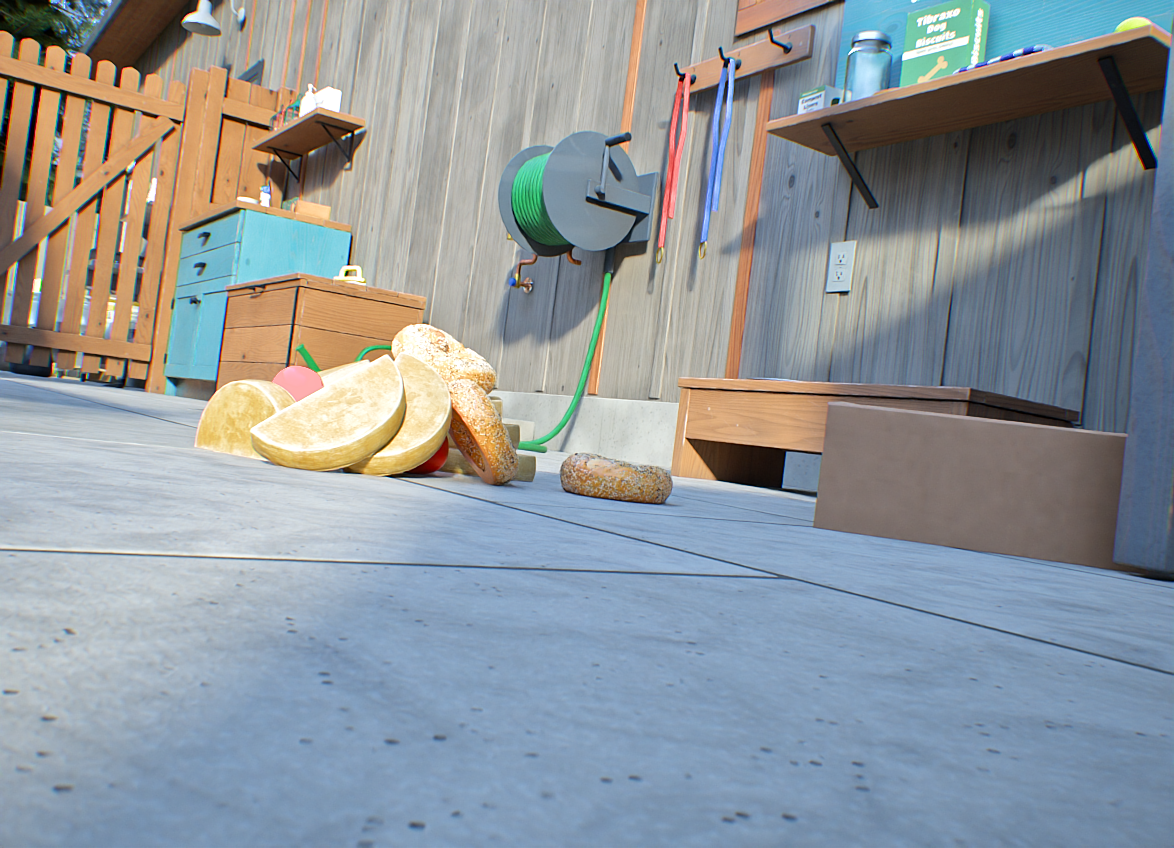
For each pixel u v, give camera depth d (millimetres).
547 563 431
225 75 5652
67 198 5257
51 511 398
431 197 4283
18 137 5150
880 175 2316
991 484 882
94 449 763
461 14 4255
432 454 897
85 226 5338
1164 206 822
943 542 888
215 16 7957
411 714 188
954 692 269
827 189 2444
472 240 3916
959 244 2121
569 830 142
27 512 387
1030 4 1995
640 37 3153
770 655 289
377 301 4164
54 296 5273
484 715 193
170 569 305
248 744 161
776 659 284
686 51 2963
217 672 199
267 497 563
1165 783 206
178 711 173
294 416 841
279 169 5842
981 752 212
